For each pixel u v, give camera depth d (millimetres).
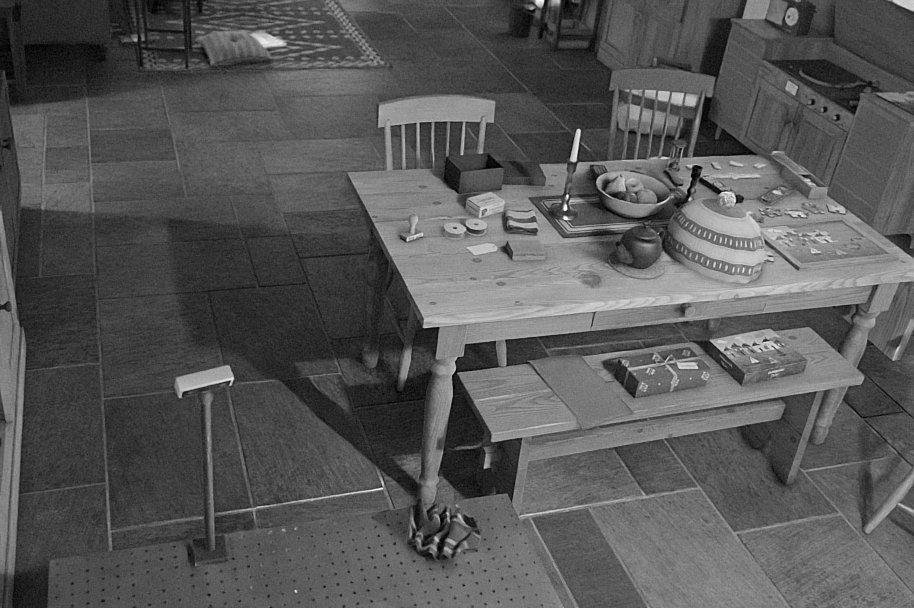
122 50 6184
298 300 3986
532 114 6011
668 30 6164
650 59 6393
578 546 2997
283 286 4063
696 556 3015
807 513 3233
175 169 4864
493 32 7342
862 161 4753
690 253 2949
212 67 6087
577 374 2980
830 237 3235
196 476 3078
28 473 3014
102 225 4326
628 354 3104
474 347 3835
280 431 3298
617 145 5735
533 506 3123
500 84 6402
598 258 2971
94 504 2935
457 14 7637
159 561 1807
